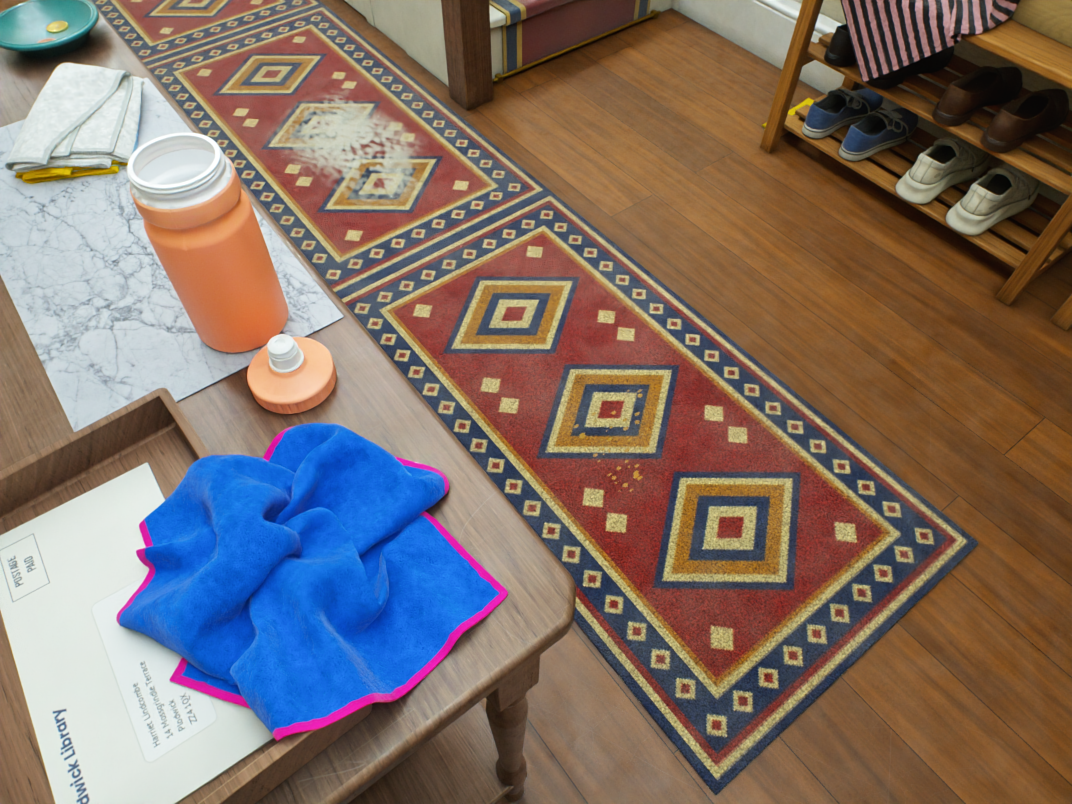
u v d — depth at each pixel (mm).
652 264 1797
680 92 2236
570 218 1891
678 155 2052
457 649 456
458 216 1898
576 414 1528
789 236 1853
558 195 1953
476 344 1642
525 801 1113
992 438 1493
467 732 1004
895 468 1453
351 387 576
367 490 506
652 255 1815
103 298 633
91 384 578
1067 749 1152
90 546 488
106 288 640
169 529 489
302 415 561
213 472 471
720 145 2078
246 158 2047
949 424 1514
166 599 434
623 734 1168
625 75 2294
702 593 1299
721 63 2332
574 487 1426
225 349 589
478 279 1762
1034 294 1730
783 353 1628
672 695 1198
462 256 1810
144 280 645
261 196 1949
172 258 513
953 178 1832
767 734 1162
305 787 411
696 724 1172
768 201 1934
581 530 1372
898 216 1896
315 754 416
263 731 420
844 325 1676
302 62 2339
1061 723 1174
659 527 1375
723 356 1618
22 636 453
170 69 2319
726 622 1268
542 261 1798
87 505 506
